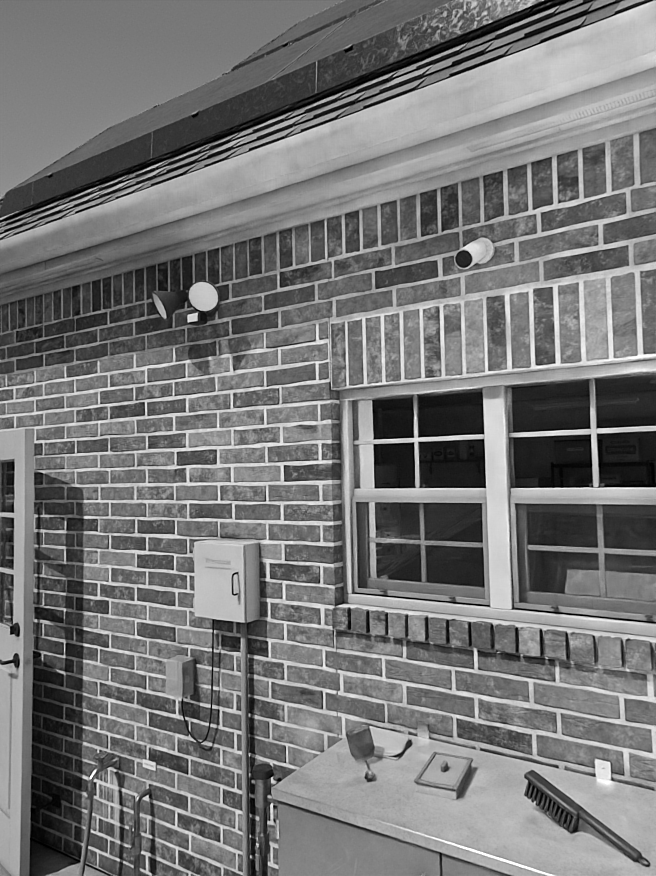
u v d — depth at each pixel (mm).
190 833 2754
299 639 2486
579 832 1625
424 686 2208
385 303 2332
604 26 1620
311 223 2518
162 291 2701
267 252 2629
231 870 2629
